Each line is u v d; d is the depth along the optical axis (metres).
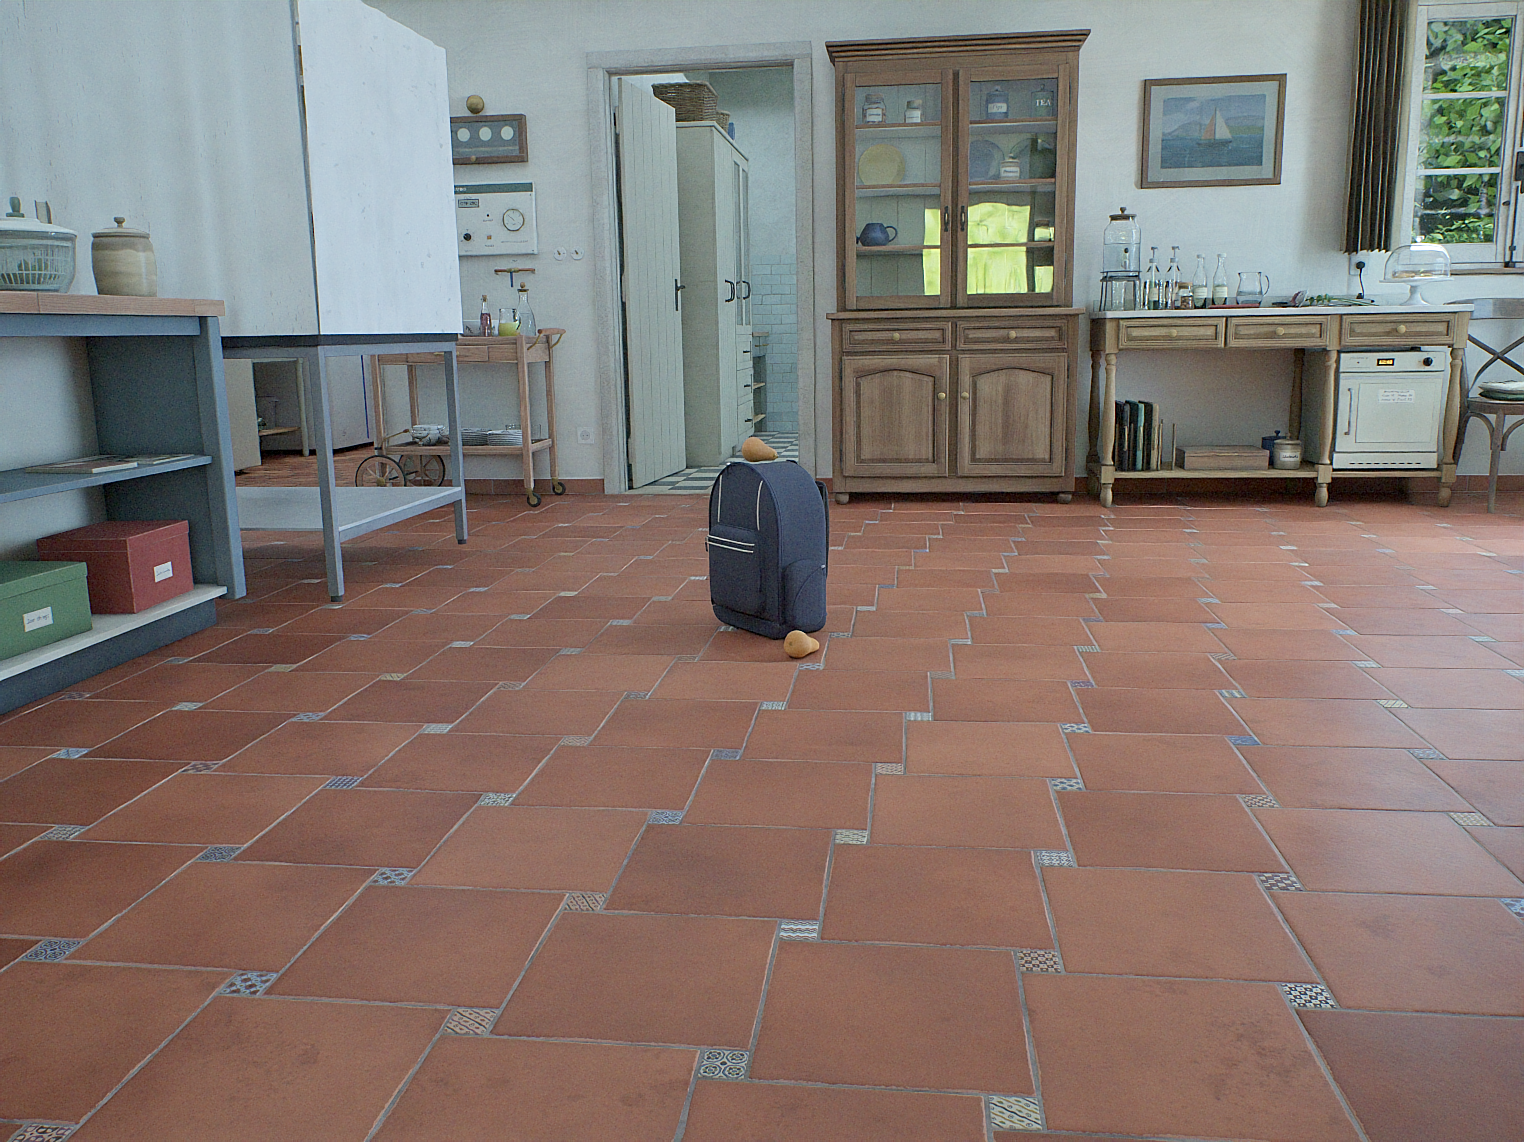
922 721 2.521
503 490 6.264
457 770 2.288
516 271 5.993
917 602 3.614
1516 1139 1.201
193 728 2.565
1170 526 4.876
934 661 2.972
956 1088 1.301
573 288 6.028
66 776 2.294
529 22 5.813
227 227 3.569
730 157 7.623
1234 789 2.121
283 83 3.468
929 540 4.663
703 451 7.339
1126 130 5.574
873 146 5.686
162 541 3.265
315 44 3.536
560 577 4.089
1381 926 1.630
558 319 6.066
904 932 1.641
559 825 2.022
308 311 3.593
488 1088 1.317
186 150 3.541
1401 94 5.323
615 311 6.049
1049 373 5.409
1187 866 1.824
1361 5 5.285
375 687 2.842
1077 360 5.404
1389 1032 1.387
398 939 1.648
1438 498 5.242
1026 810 2.046
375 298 3.920
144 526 3.289
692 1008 1.467
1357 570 3.951
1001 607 3.529
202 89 3.493
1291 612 3.399
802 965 1.561
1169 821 1.990
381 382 5.757
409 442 6.097
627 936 1.645
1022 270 5.723
